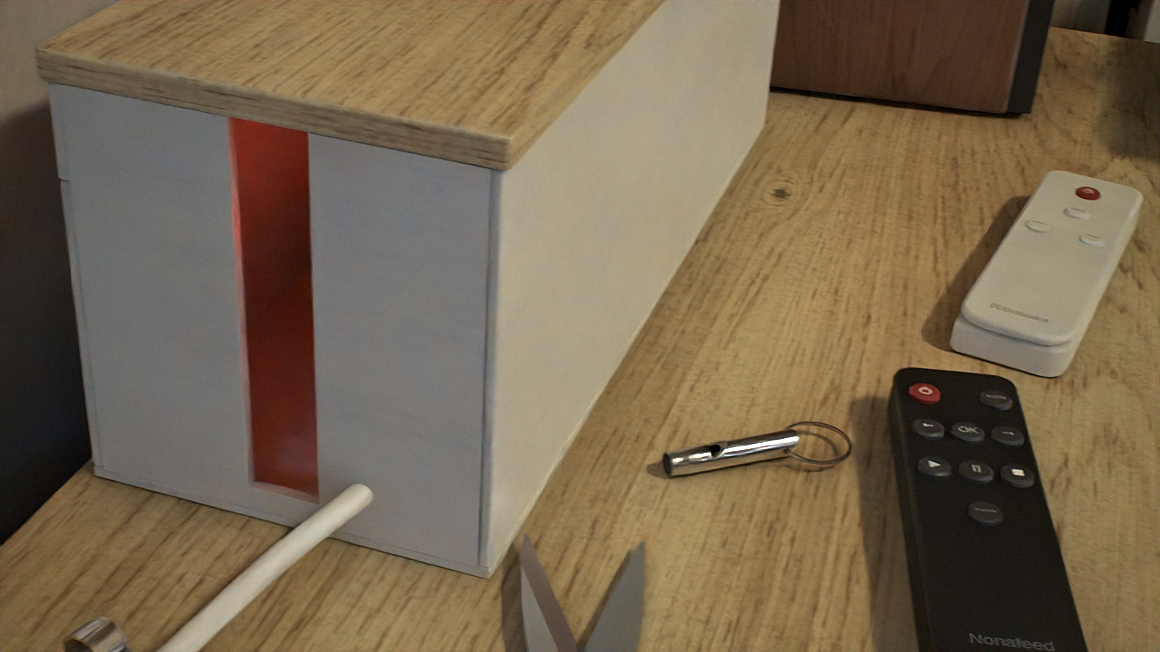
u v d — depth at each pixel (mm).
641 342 597
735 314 619
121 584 462
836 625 465
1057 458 547
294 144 585
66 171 451
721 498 515
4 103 521
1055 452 550
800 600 474
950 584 457
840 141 771
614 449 536
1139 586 489
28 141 538
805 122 789
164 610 454
